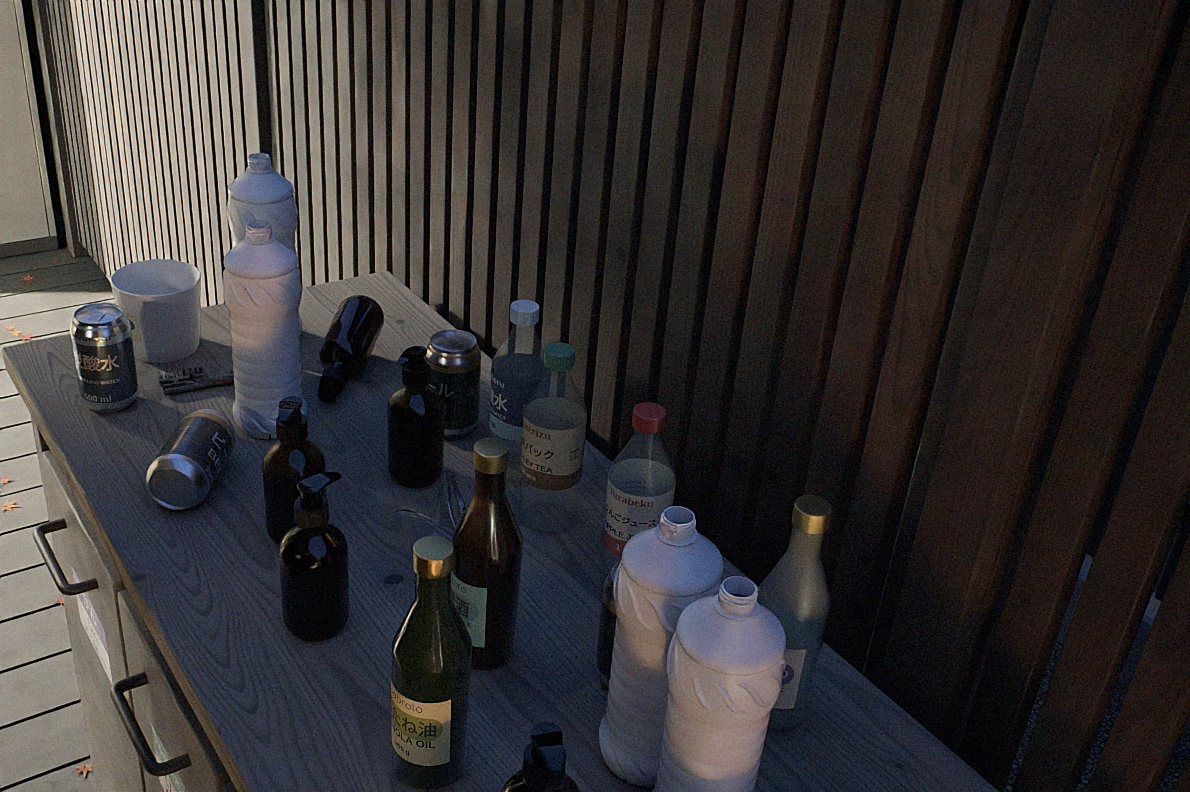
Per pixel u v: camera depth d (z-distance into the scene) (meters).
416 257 1.904
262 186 1.541
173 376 1.557
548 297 1.610
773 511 1.329
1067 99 0.899
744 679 0.882
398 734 1.012
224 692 1.112
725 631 0.883
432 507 1.377
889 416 1.153
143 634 1.369
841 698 1.167
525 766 0.886
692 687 0.895
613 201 1.438
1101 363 0.954
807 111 1.148
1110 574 0.992
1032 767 1.109
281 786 1.026
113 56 3.059
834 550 1.280
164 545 1.284
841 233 1.152
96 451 1.419
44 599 2.525
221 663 1.143
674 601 0.951
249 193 1.537
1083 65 0.882
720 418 1.374
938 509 1.098
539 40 1.487
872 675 1.256
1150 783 1.009
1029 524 1.048
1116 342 0.939
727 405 1.370
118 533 1.295
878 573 1.228
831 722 1.139
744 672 0.877
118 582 1.441
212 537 1.301
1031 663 1.081
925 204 1.059
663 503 1.203
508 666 1.169
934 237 1.059
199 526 1.315
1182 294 2.787
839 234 1.152
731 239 1.281
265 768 1.041
